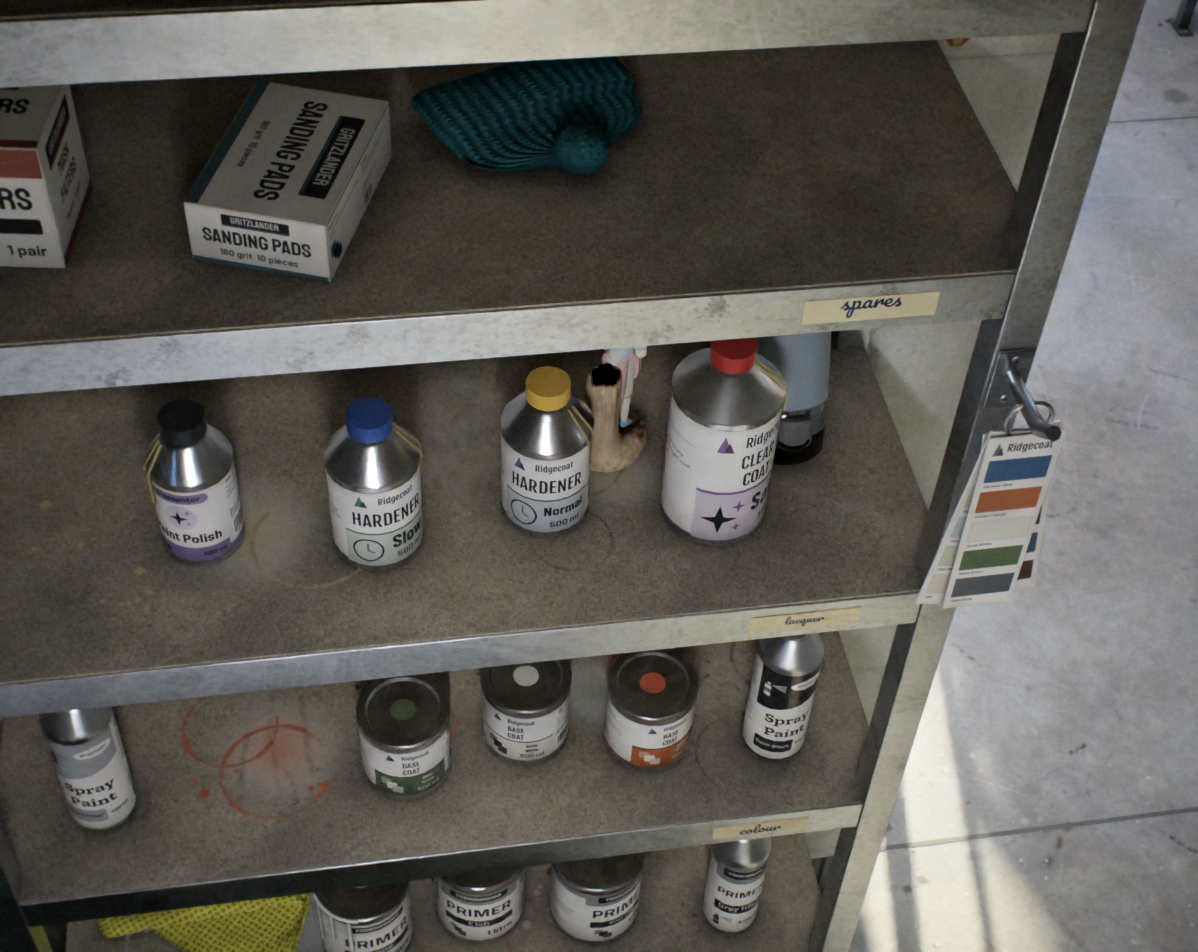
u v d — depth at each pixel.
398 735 1.637
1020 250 1.199
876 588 1.472
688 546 1.494
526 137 1.261
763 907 2.036
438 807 1.693
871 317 1.218
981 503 1.314
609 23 1.004
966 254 1.220
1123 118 4.084
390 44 0.990
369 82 1.329
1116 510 3.198
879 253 1.215
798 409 1.522
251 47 0.977
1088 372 3.458
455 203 1.231
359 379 1.618
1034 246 1.192
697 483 1.442
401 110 1.306
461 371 1.632
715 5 1.007
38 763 1.705
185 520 1.406
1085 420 3.361
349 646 1.401
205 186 1.150
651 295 1.172
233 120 1.204
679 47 1.025
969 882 2.640
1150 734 2.850
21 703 1.380
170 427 1.356
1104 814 2.737
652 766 1.724
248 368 1.156
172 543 1.436
